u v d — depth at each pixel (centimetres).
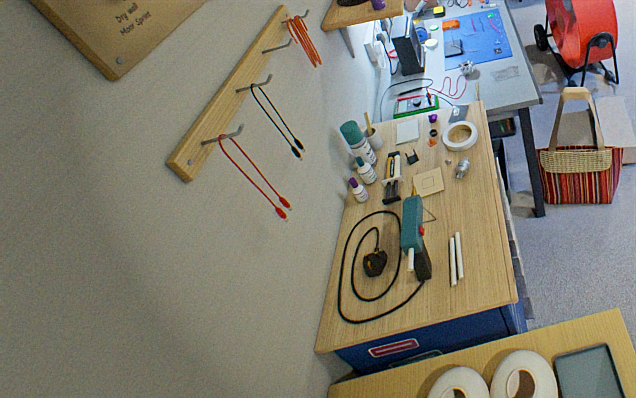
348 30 122.3
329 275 83.8
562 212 177.6
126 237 43.2
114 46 45.3
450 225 89.5
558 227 172.0
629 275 152.0
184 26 58.2
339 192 97.0
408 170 104.4
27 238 34.7
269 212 68.5
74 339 36.5
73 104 40.8
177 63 55.4
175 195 50.5
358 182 103.4
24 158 35.7
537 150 166.8
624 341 74.3
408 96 141.3
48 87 38.8
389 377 74.7
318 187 87.2
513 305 94.0
